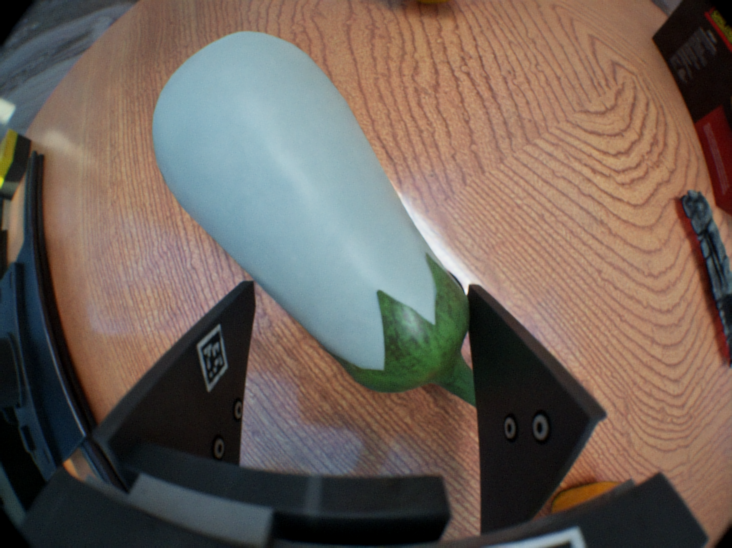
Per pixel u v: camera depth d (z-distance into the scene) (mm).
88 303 144
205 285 138
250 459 128
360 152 86
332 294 81
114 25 191
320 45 150
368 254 81
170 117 68
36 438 101
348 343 86
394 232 85
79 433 109
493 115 139
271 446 129
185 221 143
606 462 115
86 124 165
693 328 117
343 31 151
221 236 85
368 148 92
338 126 82
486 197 134
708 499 88
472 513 118
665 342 119
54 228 155
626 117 134
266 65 70
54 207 158
